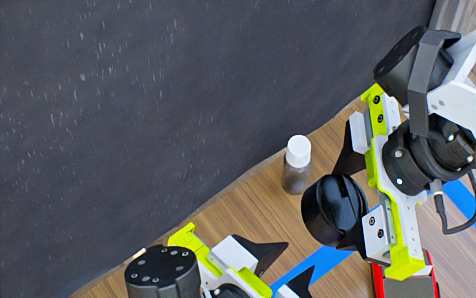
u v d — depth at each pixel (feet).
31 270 3.097
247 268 2.392
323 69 3.533
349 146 2.695
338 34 3.404
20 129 2.507
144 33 2.566
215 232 3.623
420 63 2.188
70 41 2.369
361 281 3.512
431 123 2.317
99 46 2.465
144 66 2.683
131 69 2.648
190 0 2.617
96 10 2.349
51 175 2.780
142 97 2.795
